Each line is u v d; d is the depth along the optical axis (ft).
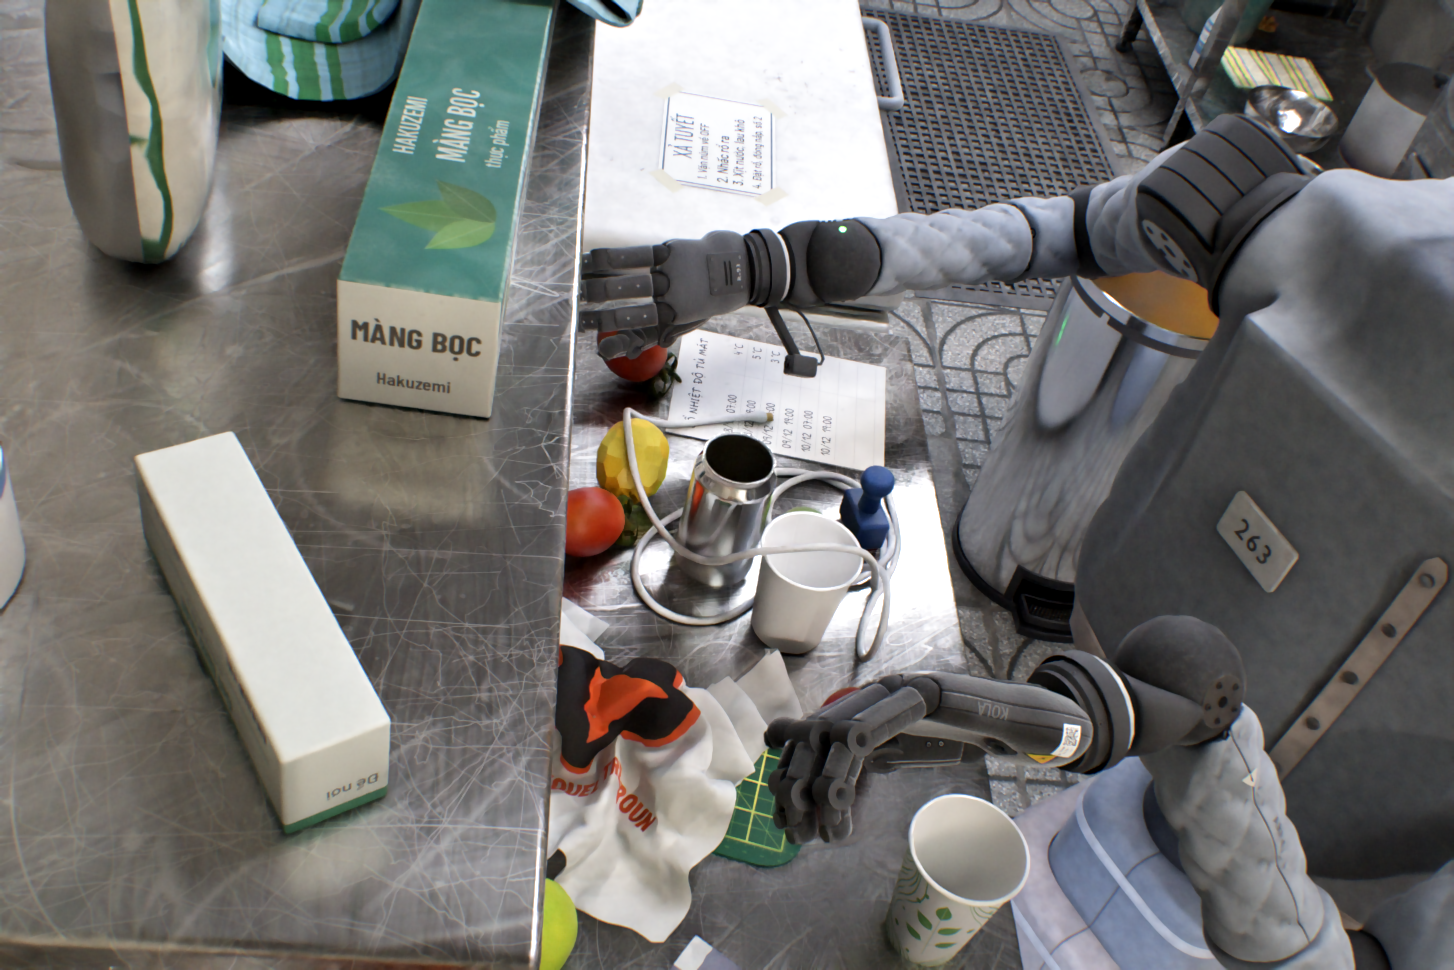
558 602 1.453
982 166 11.131
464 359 1.544
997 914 3.424
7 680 1.277
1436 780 3.188
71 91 1.479
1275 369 3.238
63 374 1.538
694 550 3.858
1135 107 12.226
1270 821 2.776
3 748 1.232
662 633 3.815
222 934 1.157
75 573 1.368
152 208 1.576
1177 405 3.692
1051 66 12.396
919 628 3.992
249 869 1.199
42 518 1.404
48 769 1.227
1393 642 3.155
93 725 1.263
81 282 1.638
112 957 1.151
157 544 1.351
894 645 3.933
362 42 2.058
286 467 1.506
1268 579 3.379
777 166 5.432
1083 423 7.098
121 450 1.481
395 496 1.506
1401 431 3.047
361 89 1.959
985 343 9.617
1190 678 2.606
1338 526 3.201
